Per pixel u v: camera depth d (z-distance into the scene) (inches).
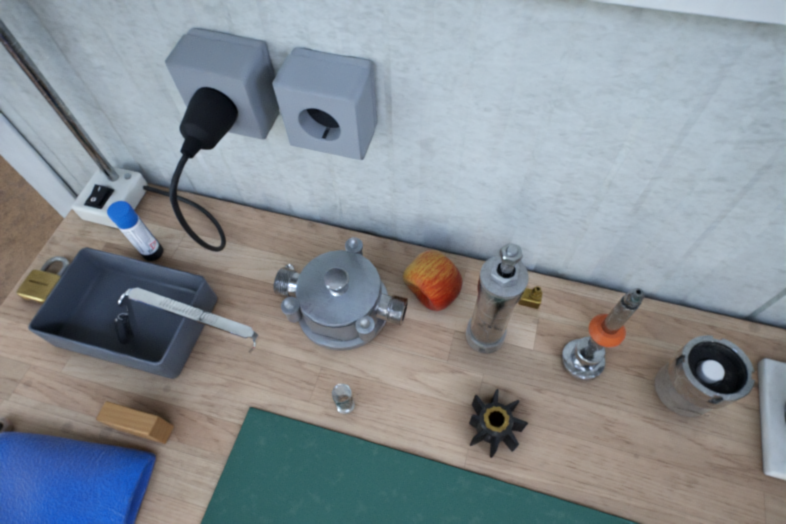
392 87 19.18
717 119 16.77
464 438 22.33
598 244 23.56
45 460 21.05
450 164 21.91
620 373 23.53
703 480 21.36
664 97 16.52
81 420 23.15
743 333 24.30
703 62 15.27
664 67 15.76
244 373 23.96
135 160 28.70
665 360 23.77
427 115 19.93
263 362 24.19
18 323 25.48
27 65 21.79
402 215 25.90
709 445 22.00
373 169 23.61
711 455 21.81
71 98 25.52
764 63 14.93
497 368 23.77
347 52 18.48
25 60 21.64
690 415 21.78
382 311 23.45
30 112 27.51
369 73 18.18
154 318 25.24
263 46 18.91
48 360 24.53
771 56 14.72
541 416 22.70
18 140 29.77
